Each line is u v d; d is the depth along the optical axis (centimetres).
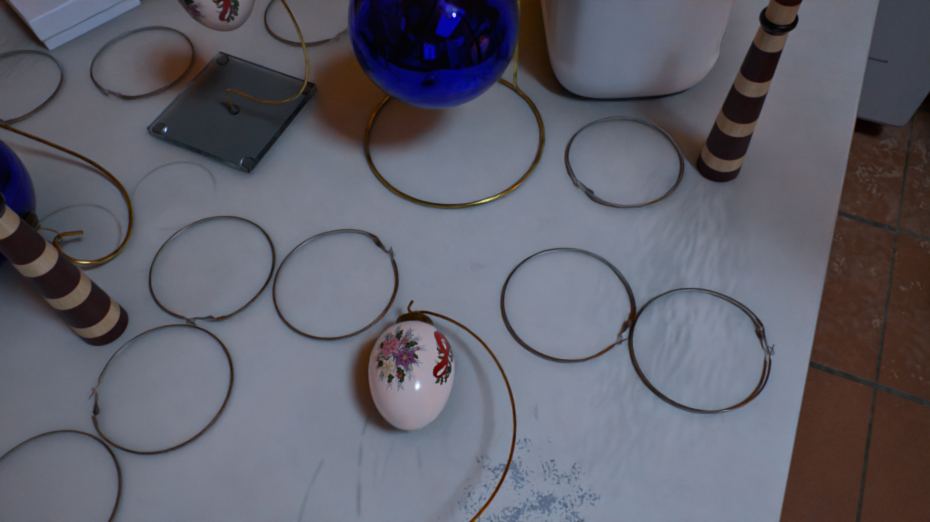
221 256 46.8
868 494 108.1
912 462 110.4
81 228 48.4
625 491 37.9
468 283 45.0
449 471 38.8
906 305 124.6
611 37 46.4
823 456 111.4
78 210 49.2
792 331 42.4
